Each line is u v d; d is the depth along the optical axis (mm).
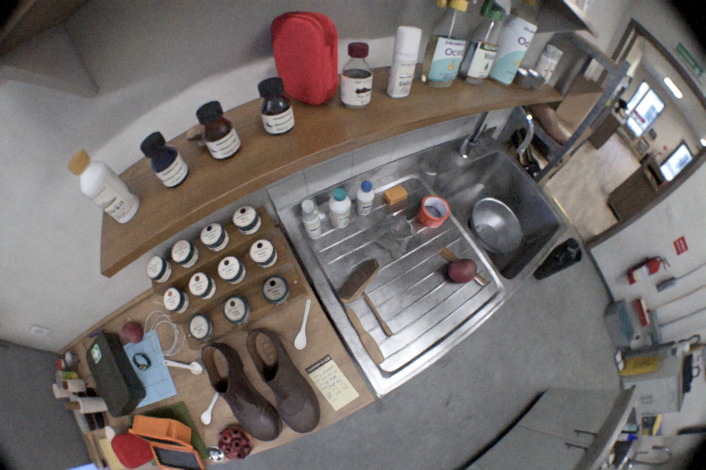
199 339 513
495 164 978
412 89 372
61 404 300
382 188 787
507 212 948
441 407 1210
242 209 529
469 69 374
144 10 115
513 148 1108
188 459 391
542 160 1096
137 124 250
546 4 270
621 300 1242
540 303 1483
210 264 536
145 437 371
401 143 692
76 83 101
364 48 241
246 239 547
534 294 1515
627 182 1622
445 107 352
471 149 894
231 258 533
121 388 400
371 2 265
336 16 274
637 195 1427
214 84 286
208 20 188
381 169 753
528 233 962
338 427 1166
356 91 298
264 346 543
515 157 1075
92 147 212
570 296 1496
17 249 151
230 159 288
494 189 1060
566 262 1221
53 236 235
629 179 1601
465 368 1313
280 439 468
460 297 642
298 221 724
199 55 229
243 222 515
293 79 300
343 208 627
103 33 97
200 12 170
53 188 186
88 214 286
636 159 3082
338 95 352
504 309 1473
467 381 1275
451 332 596
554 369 1247
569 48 512
